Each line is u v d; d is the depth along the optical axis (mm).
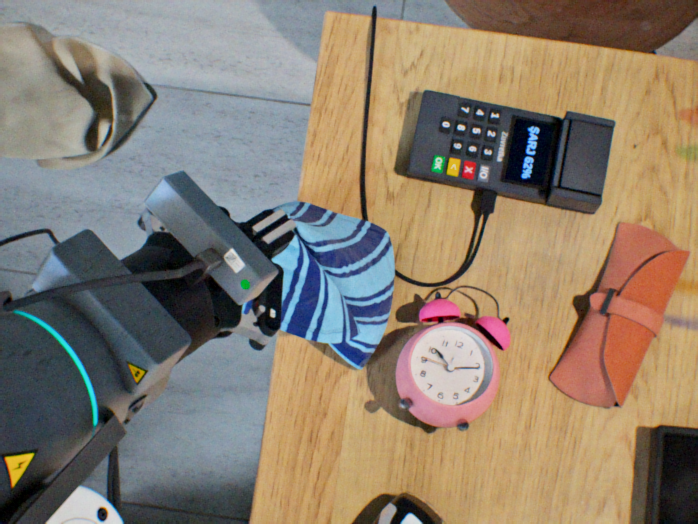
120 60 2371
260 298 1072
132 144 2346
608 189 1401
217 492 2237
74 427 904
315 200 1399
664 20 1817
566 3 1821
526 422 1357
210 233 973
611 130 1368
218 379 2271
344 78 1423
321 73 1424
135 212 2324
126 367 926
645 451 1352
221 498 2235
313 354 1370
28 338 900
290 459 1351
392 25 1434
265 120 2353
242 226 1092
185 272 937
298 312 1197
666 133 1412
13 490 875
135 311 928
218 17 2388
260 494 1344
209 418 2259
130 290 935
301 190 1401
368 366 1368
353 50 1428
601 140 1366
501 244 1390
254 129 2350
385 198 1399
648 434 1355
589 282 1383
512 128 1389
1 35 2378
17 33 2373
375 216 1396
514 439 1354
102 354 922
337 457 1351
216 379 2271
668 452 1343
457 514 1340
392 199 1399
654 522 1309
